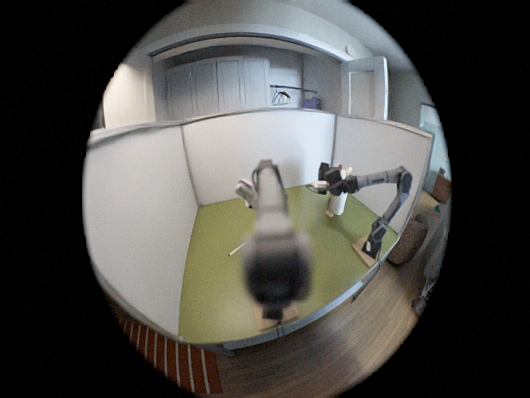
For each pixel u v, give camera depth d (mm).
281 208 203
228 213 952
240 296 470
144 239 305
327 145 1174
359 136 859
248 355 709
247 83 1189
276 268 132
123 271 173
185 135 788
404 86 891
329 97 1286
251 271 137
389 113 1328
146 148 361
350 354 565
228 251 670
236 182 1065
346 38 723
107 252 134
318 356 643
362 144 849
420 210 1853
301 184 1270
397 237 583
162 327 222
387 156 643
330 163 1274
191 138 813
